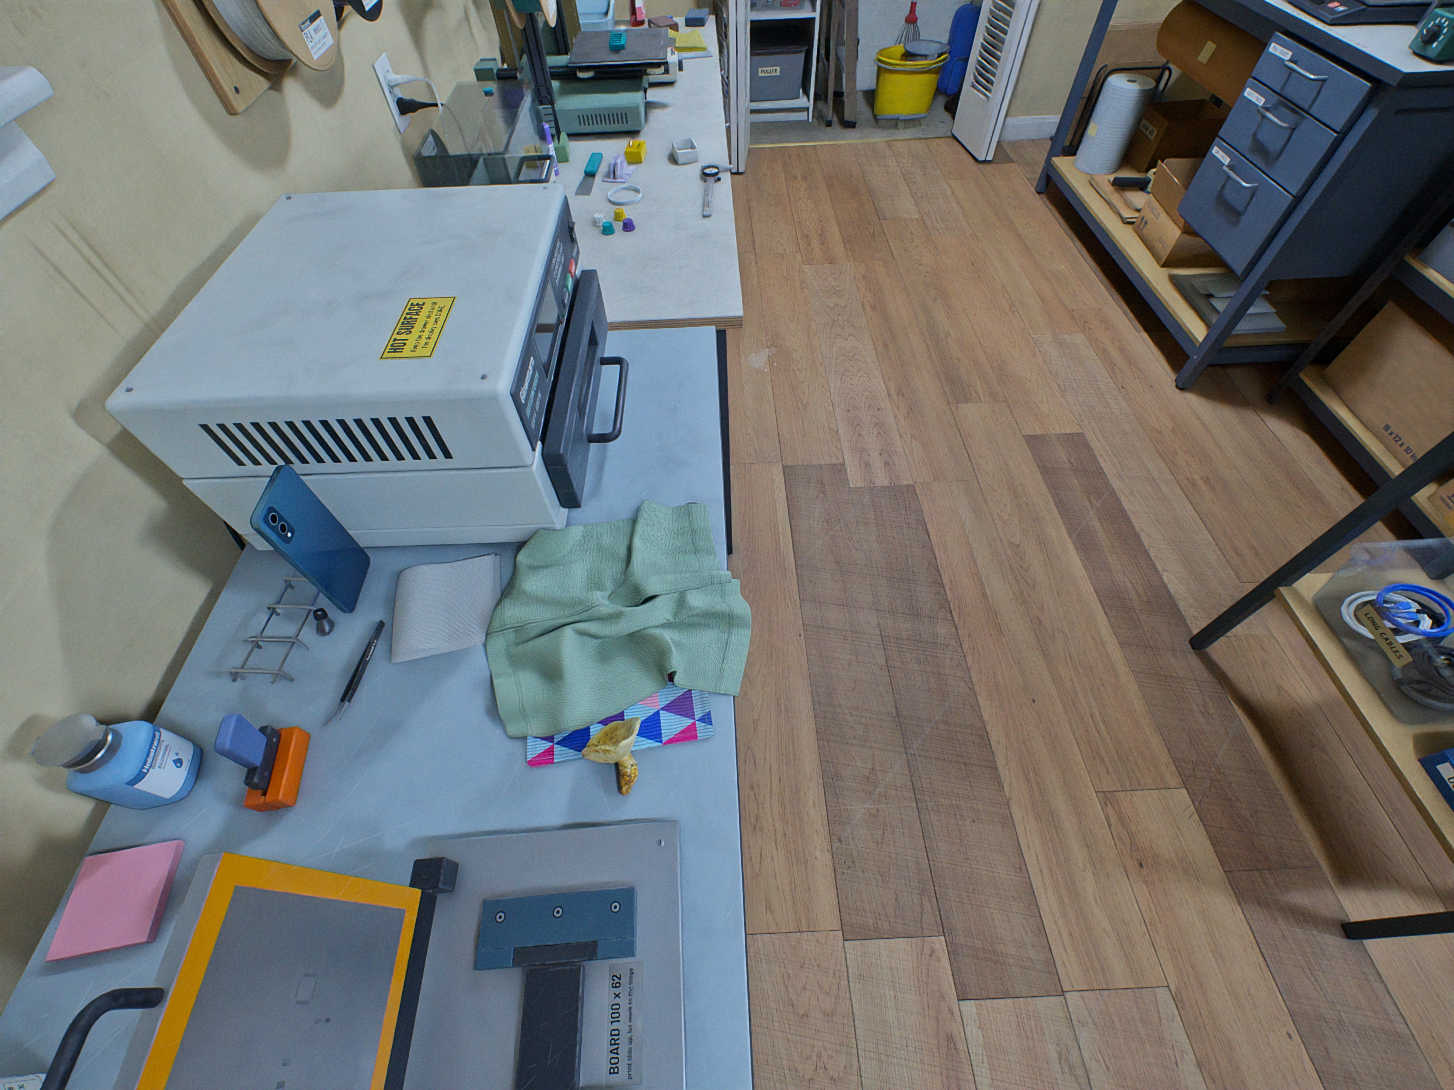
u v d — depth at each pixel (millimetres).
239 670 616
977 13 3255
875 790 1314
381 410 549
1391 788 1287
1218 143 1791
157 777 535
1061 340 2197
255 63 790
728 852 528
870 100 3543
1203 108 2547
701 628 647
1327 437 1882
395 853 535
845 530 1724
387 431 570
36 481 545
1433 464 961
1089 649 1491
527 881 506
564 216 754
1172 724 1378
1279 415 1944
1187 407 1977
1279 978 1104
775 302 2385
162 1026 285
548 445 639
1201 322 1980
